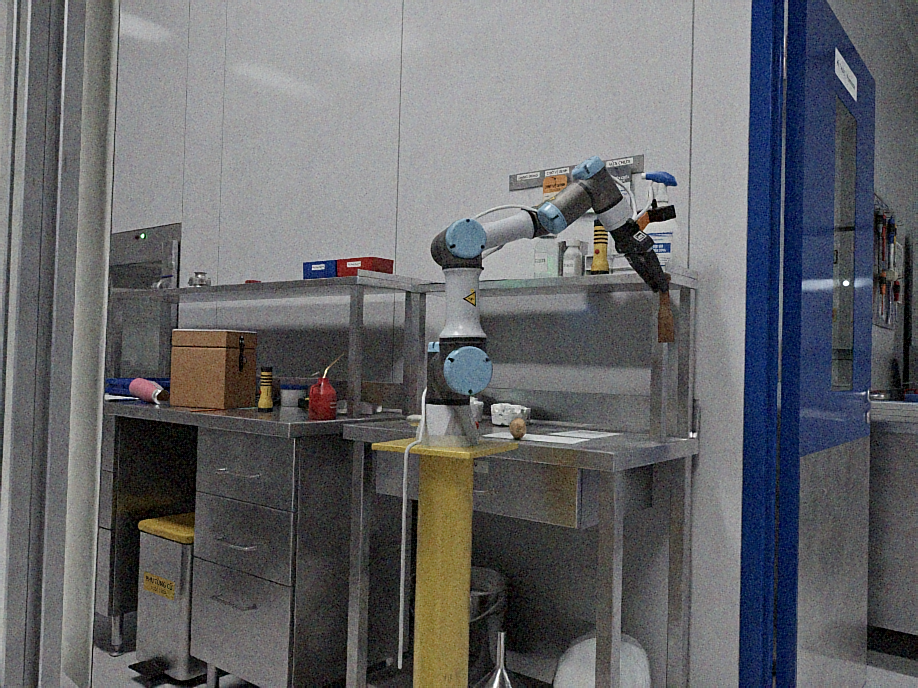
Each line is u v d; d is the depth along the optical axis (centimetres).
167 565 249.2
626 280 182.2
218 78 332.1
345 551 221.0
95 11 61.9
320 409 215.9
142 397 264.1
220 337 247.8
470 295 141.2
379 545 232.1
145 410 247.7
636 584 204.3
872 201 264.2
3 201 55.0
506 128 235.8
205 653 227.8
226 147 326.6
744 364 188.8
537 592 223.3
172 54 355.7
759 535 184.9
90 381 60.1
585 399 210.5
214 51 334.6
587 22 219.4
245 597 216.9
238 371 252.8
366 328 270.6
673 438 189.4
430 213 253.9
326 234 285.4
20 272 53.1
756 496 185.6
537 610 223.0
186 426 287.4
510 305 232.7
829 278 214.7
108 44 59.7
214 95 333.5
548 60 227.2
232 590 220.8
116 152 384.9
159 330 348.3
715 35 196.0
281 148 303.6
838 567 226.0
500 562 231.7
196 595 231.7
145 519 274.7
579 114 220.0
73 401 62.8
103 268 58.9
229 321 321.1
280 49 306.1
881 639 307.2
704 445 194.2
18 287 53.0
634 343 207.0
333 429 215.6
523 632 225.8
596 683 159.2
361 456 204.1
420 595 151.1
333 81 285.9
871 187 262.6
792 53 194.5
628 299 208.5
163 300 316.4
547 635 220.7
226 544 216.9
